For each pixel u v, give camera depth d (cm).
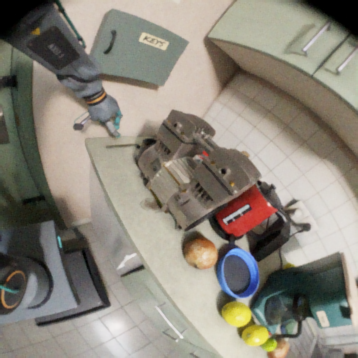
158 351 72.2
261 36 15.9
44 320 42.3
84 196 83.0
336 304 15.3
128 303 90.3
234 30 18.9
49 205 66.8
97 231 98.9
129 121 54.6
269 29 13.0
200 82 49.7
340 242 38.4
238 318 26.5
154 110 55.5
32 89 20.1
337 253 39.7
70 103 32.7
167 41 22.6
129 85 38.5
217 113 66.0
